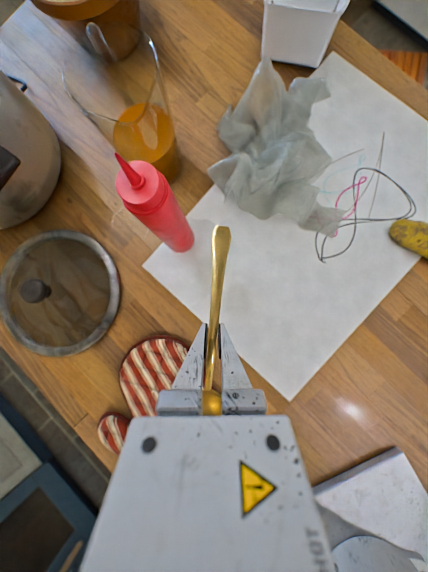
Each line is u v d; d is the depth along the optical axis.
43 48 0.391
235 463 0.078
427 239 0.301
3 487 0.987
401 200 0.338
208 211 0.358
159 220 0.219
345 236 0.342
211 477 0.074
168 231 0.253
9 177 0.271
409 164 0.340
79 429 0.357
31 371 0.367
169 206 0.213
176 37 0.375
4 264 0.379
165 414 0.102
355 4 1.284
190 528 0.063
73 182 0.377
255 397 0.107
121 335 0.359
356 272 0.338
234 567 0.057
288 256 0.346
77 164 0.378
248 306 0.347
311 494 0.071
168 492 0.070
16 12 0.398
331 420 0.332
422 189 0.337
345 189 0.345
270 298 0.345
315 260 0.343
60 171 0.379
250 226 0.352
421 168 0.338
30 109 0.312
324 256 0.343
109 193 0.371
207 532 0.062
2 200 0.307
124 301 0.362
